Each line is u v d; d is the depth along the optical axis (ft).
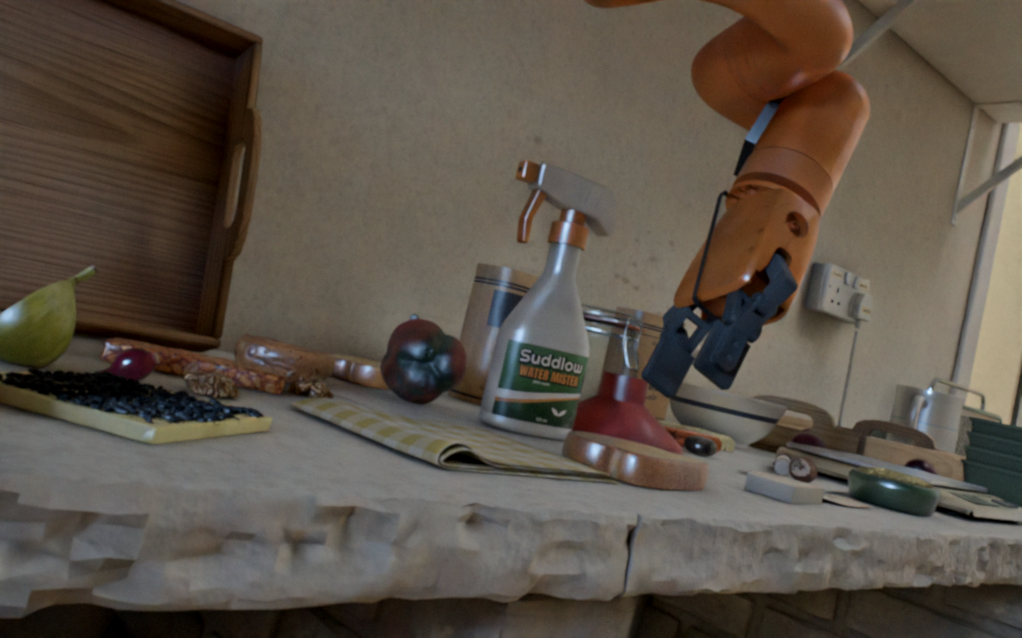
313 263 3.048
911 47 5.587
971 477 3.571
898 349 5.883
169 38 2.634
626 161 4.004
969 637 3.270
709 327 2.282
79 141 2.410
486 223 3.520
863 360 5.593
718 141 4.420
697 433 3.254
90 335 2.375
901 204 5.708
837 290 5.093
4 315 1.518
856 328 5.495
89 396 1.238
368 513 1.157
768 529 1.764
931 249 6.047
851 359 5.164
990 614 3.238
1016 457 3.446
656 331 3.668
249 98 2.637
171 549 0.991
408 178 3.262
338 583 1.129
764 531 1.756
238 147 2.630
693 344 2.280
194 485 1.002
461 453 1.591
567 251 2.421
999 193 6.558
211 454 1.188
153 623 2.466
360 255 3.164
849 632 3.633
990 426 3.552
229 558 1.048
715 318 2.219
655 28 4.040
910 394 4.992
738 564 1.717
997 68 5.587
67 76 2.415
